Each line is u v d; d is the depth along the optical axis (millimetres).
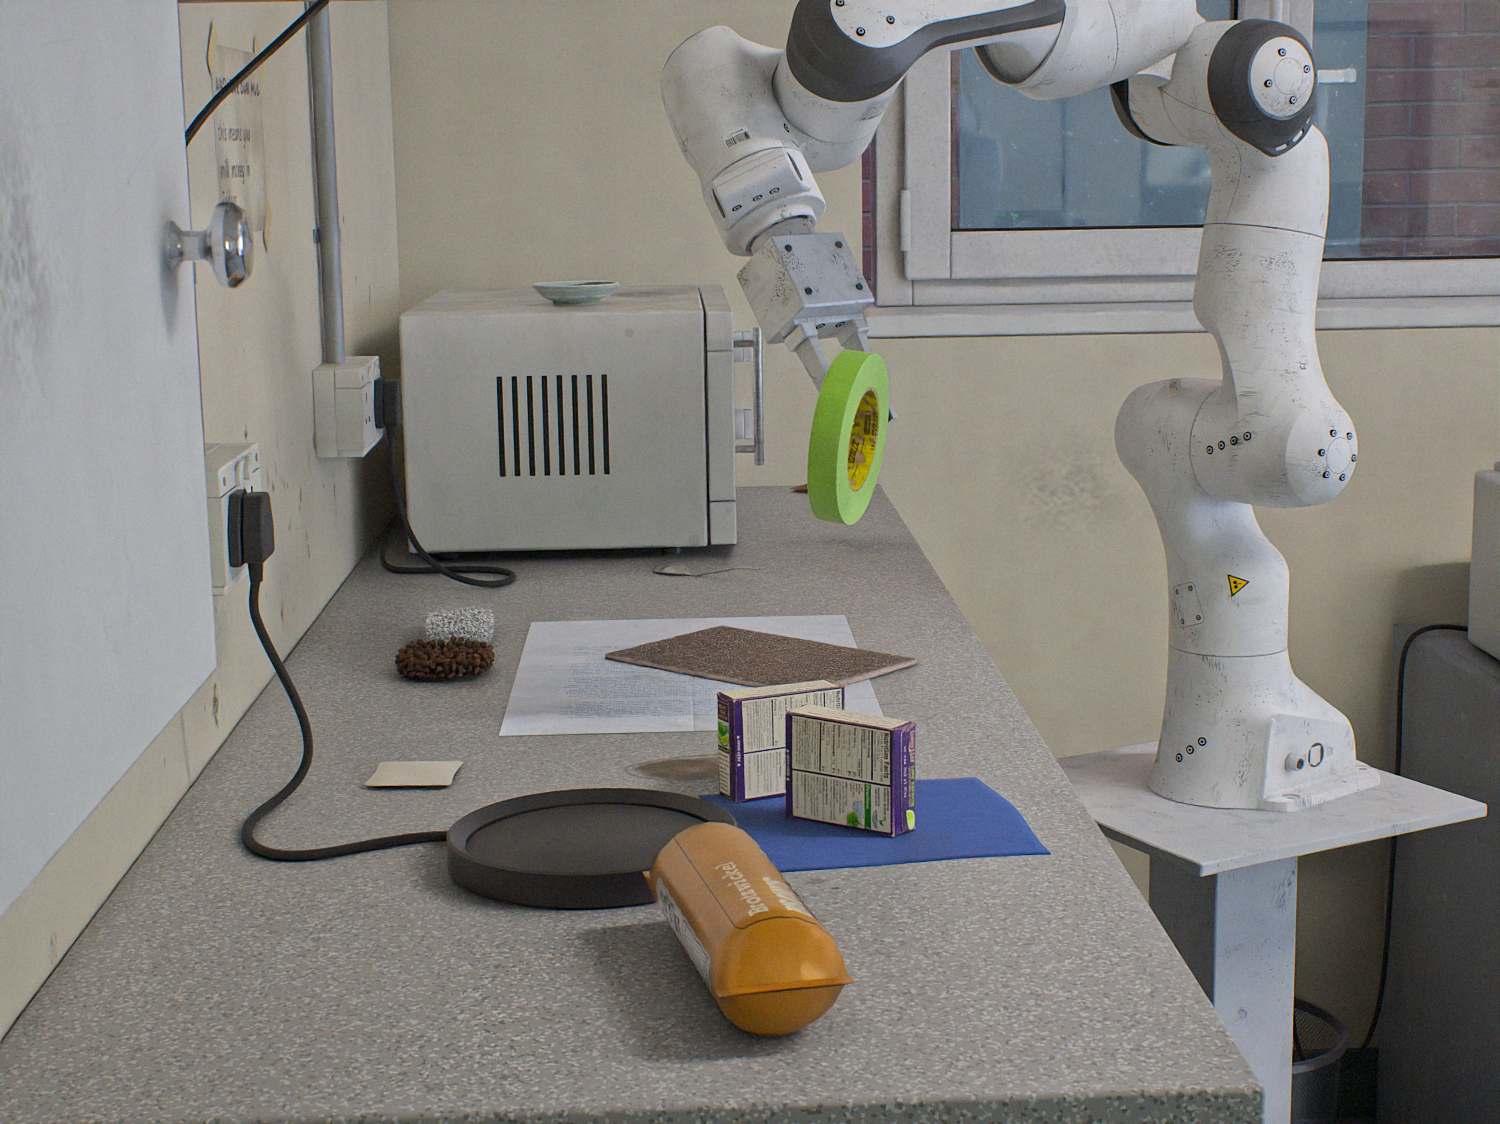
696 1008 1169
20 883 673
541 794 1483
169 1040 1137
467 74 2869
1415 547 3026
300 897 1353
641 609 2185
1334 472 1992
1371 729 3068
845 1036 1129
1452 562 3032
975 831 1459
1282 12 3016
